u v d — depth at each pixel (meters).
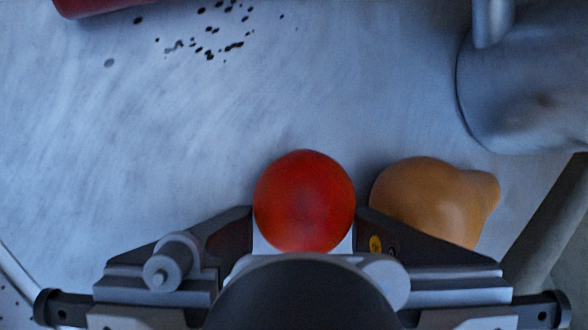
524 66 0.209
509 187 0.288
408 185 0.187
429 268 0.117
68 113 0.166
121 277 0.112
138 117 0.179
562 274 0.542
